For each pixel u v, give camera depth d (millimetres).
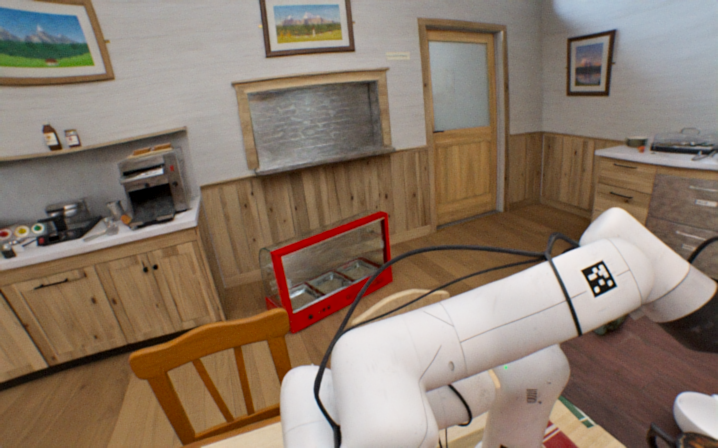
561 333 270
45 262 1641
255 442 639
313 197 2886
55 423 1536
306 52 2493
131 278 1873
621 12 2612
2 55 1783
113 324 1888
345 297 2373
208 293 2098
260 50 2376
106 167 2159
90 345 1867
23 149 1935
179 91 2234
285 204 2806
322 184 2885
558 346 413
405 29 2770
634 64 2621
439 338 303
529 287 289
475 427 628
